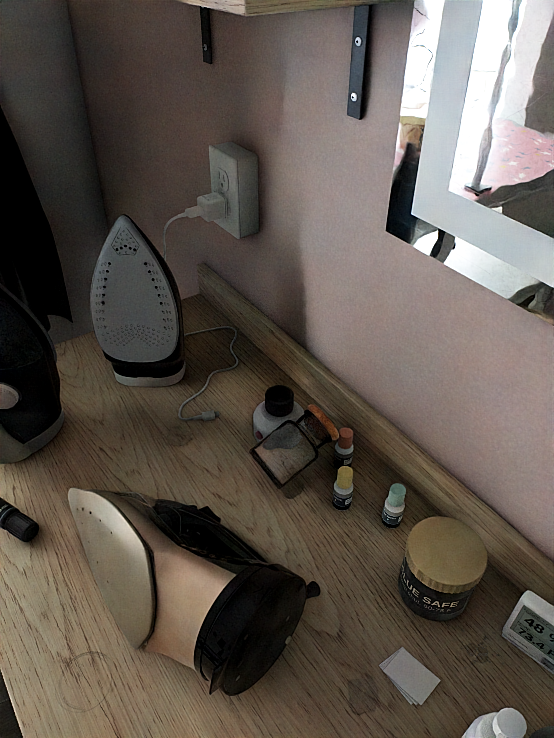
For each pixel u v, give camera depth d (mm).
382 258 619
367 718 508
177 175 982
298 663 547
